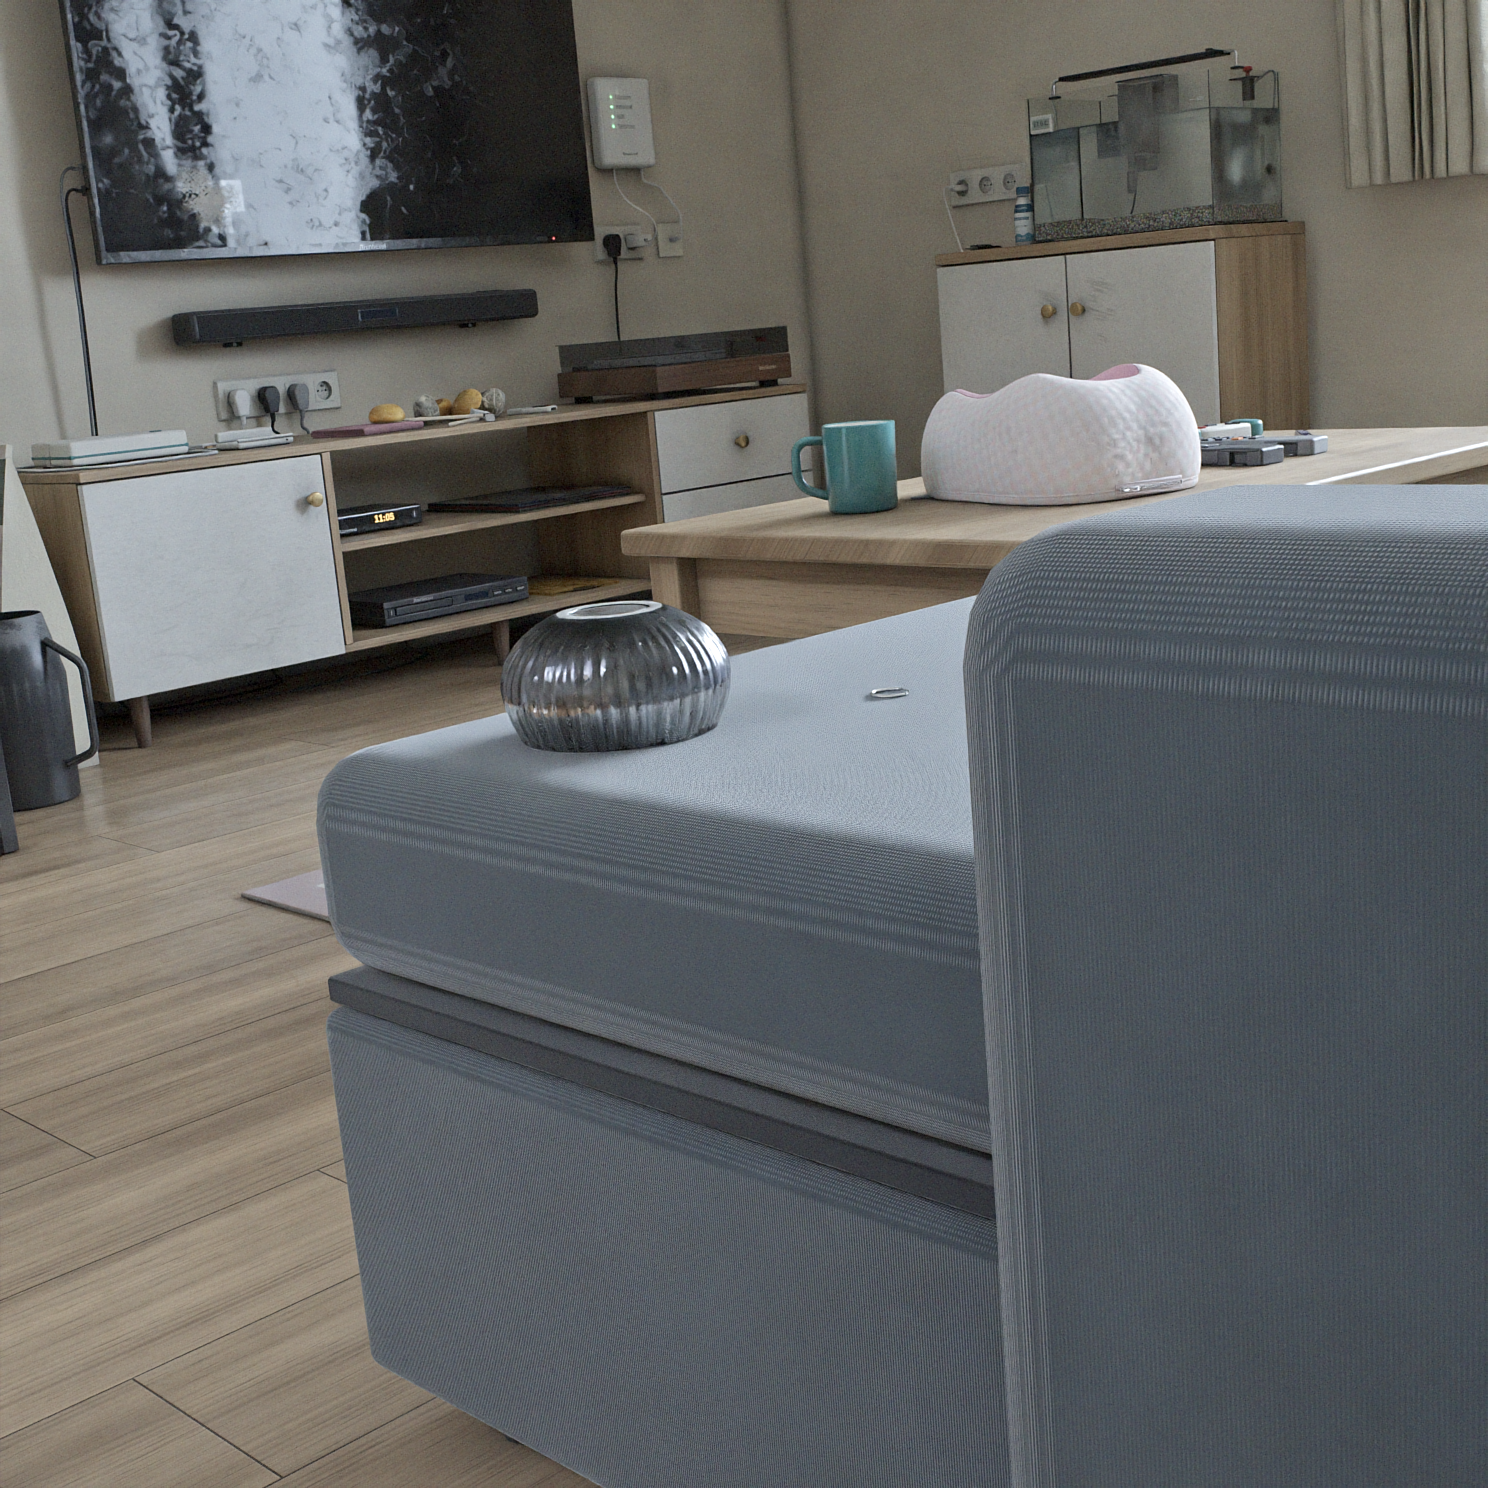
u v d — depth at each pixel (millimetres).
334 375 4209
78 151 3774
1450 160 3775
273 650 3645
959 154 4760
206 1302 1433
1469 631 452
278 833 2825
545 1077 1035
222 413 4032
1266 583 493
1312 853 487
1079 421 2071
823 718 1109
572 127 4469
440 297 4277
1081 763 532
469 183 4286
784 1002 876
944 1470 865
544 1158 1034
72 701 3388
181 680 3519
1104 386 2098
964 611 1443
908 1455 880
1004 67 4616
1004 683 546
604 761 1047
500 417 4118
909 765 979
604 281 4717
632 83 4657
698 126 4879
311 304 4060
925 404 4999
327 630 3722
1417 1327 494
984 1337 830
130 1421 1278
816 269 5162
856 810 901
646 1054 1001
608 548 4416
